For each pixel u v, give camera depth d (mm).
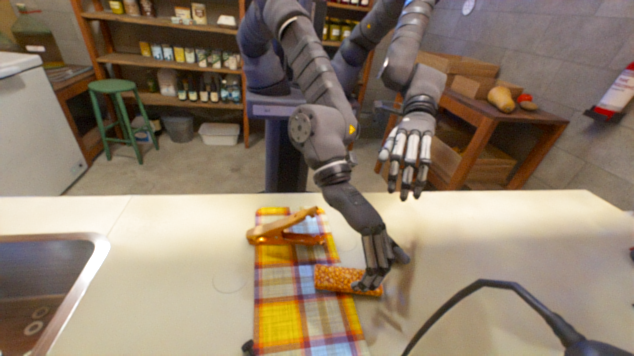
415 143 419
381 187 2349
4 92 1347
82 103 2455
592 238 639
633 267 570
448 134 1843
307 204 614
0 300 489
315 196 644
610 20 1207
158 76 2292
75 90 1908
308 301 410
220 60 2185
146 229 493
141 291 393
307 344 357
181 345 340
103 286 392
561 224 673
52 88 1741
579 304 471
